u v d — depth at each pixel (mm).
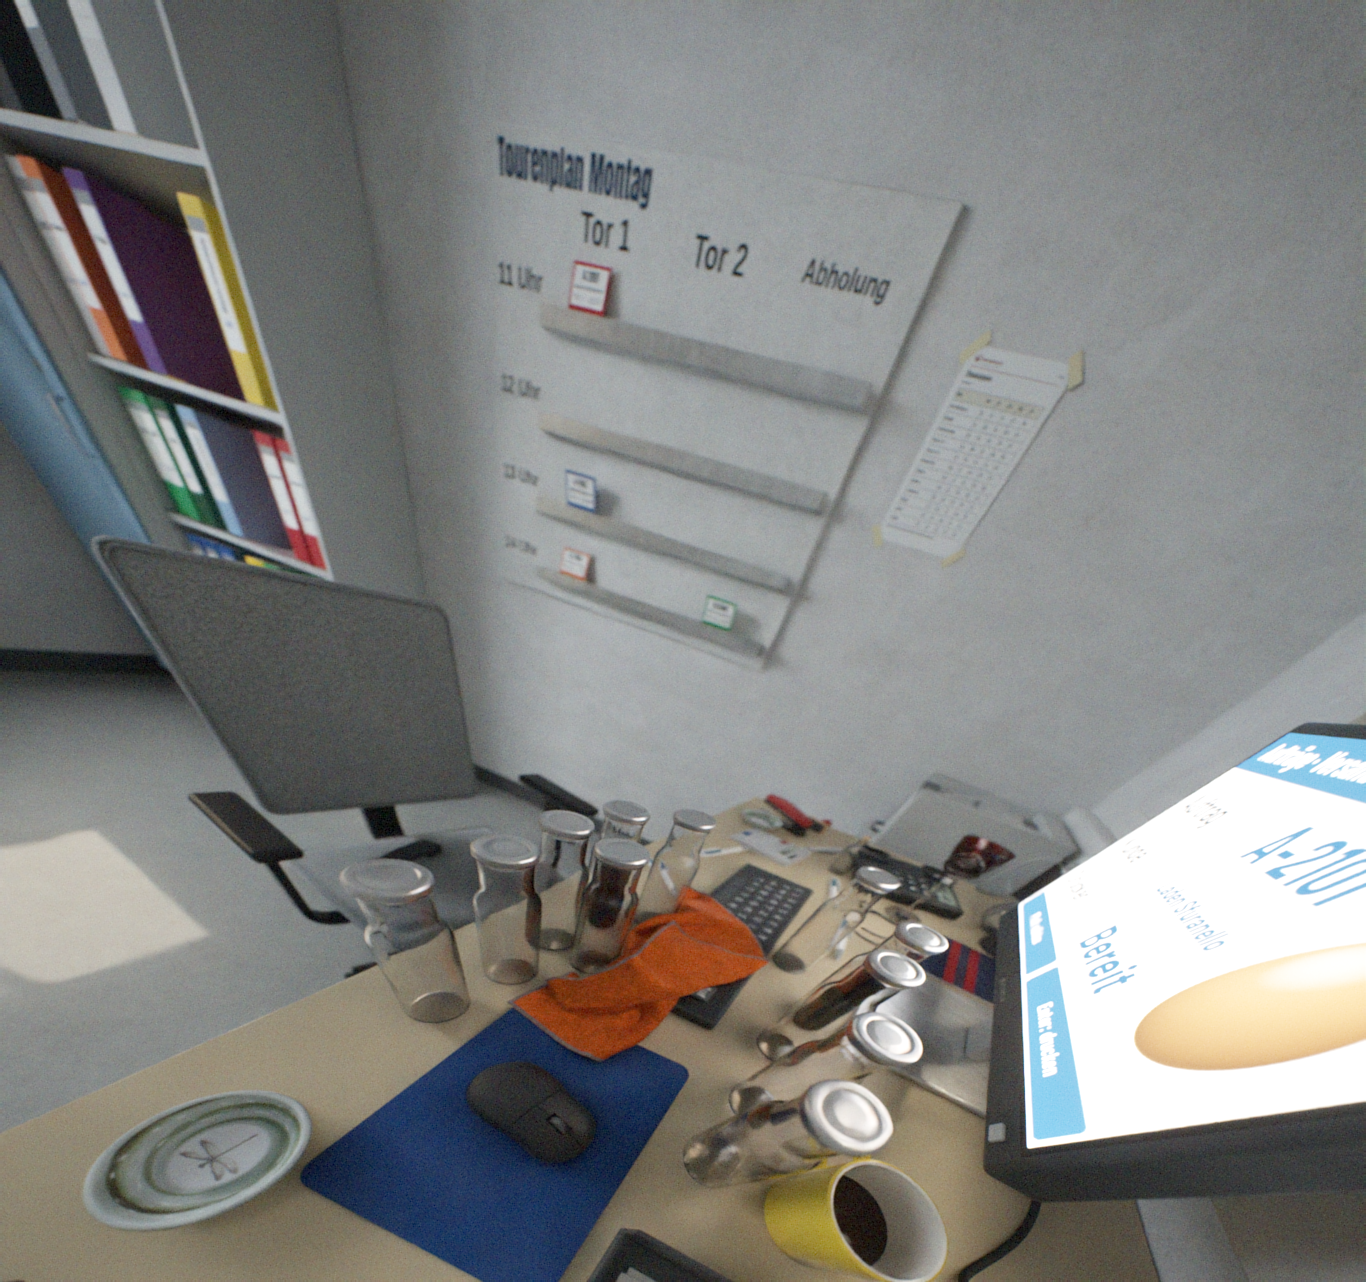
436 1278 245
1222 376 712
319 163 919
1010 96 638
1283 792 330
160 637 559
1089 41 595
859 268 778
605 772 1826
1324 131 574
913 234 735
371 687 741
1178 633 915
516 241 927
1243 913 272
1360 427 693
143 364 1228
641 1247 279
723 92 727
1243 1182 192
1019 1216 371
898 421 882
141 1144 245
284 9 799
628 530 1172
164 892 1186
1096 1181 237
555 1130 293
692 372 948
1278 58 558
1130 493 824
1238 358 697
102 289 1122
